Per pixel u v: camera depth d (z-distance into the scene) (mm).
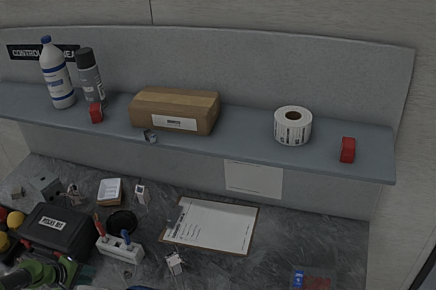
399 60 839
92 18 1083
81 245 1097
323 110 1001
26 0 1117
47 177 1345
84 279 889
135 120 1004
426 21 779
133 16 1035
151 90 1047
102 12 1058
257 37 932
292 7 877
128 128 1018
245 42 951
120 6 1027
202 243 1178
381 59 855
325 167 841
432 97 889
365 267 1056
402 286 1413
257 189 1276
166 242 1190
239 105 1083
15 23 1198
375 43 843
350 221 1215
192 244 1176
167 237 1204
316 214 1255
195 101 980
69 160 1557
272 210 1285
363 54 864
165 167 1362
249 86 1032
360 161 850
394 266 1349
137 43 1060
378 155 863
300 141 905
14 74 1334
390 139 911
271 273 1073
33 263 735
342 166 840
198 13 968
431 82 866
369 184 1105
